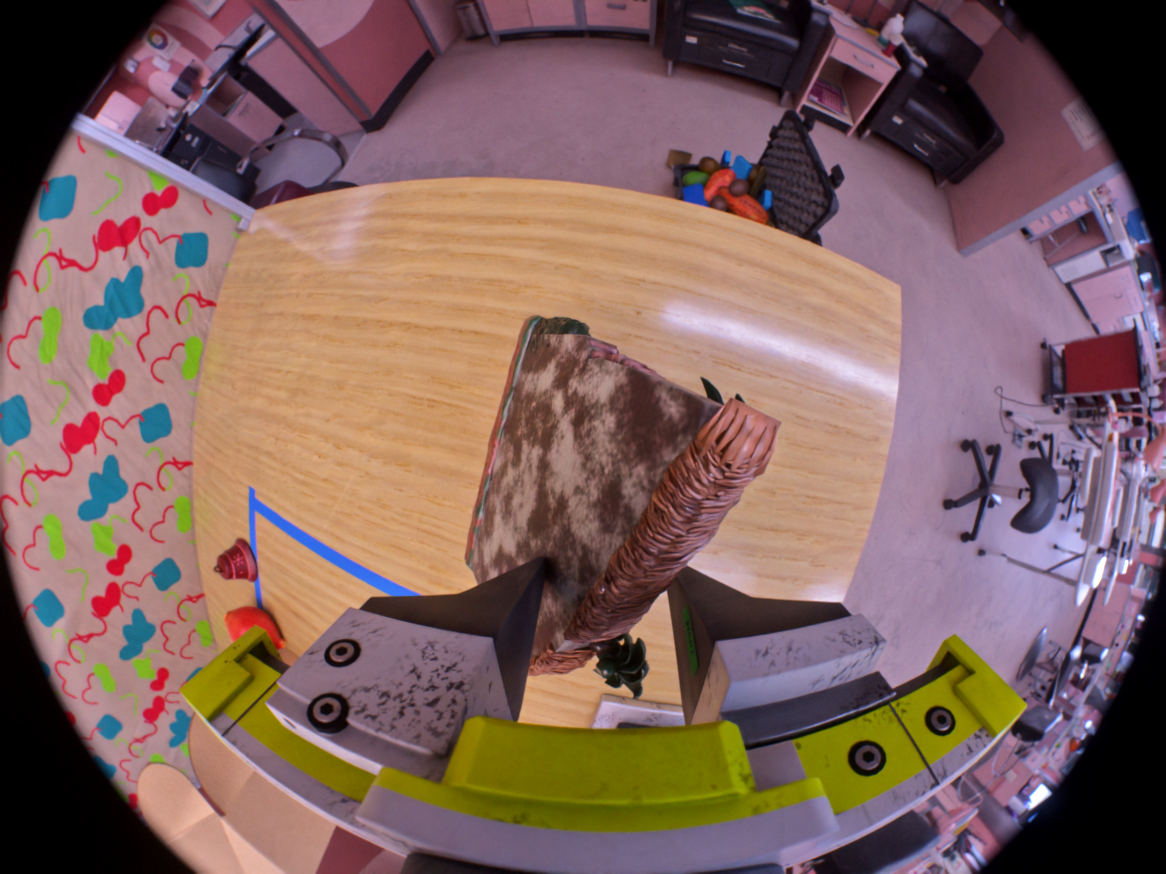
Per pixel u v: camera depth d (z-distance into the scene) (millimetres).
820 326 235
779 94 1019
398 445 269
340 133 1262
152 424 229
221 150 946
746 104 1058
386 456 270
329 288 281
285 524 285
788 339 238
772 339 240
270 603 292
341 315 278
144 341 194
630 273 251
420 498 266
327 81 790
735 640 54
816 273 236
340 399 277
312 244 287
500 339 261
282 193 491
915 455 982
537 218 259
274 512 287
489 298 262
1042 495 458
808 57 670
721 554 242
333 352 279
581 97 1135
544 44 1163
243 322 300
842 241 1022
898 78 513
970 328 936
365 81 945
